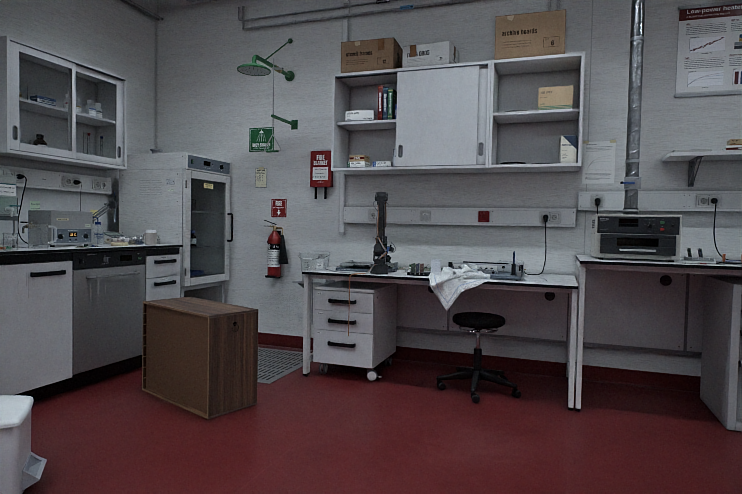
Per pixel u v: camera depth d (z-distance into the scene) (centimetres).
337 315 360.6
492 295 387.2
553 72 373.6
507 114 355.5
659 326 350.4
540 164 348.7
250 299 466.5
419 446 253.2
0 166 342.9
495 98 370.7
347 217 424.8
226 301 475.2
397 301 412.2
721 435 274.8
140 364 381.3
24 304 289.3
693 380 350.8
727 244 342.5
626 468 234.1
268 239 445.6
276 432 266.7
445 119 370.1
